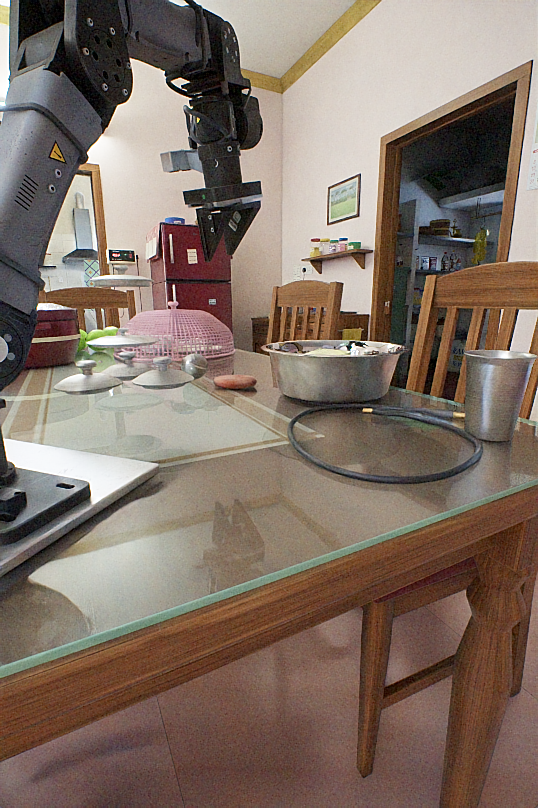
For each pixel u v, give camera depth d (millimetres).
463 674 521
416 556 275
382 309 3145
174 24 410
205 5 2853
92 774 766
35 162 294
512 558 438
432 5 2366
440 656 1022
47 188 304
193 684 953
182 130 3596
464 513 298
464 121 4744
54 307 979
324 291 1380
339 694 925
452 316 991
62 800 724
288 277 4266
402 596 673
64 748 812
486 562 474
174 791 739
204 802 721
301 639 1081
